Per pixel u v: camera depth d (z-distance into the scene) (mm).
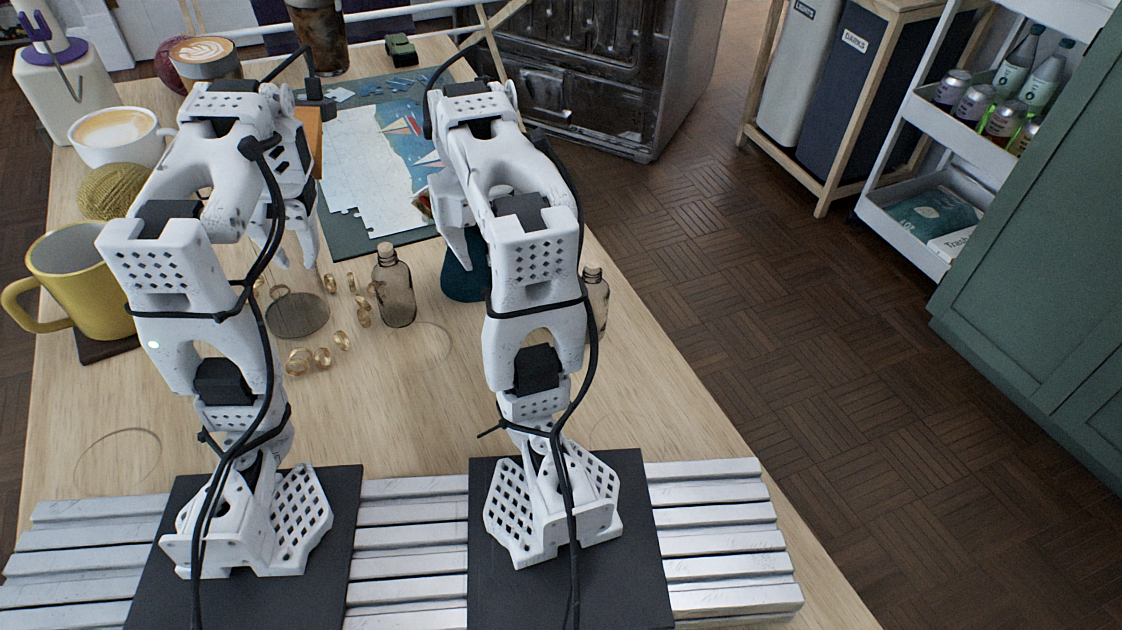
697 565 513
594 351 460
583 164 2230
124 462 604
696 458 624
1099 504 1434
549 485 468
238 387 454
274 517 512
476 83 493
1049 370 1445
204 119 462
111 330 674
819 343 1719
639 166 2232
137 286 384
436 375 680
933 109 1639
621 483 551
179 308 405
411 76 1086
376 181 888
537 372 467
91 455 608
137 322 406
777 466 1470
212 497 440
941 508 1414
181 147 435
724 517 540
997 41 1855
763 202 2118
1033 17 1379
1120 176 1221
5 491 1378
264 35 1700
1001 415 1583
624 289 774
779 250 1962
